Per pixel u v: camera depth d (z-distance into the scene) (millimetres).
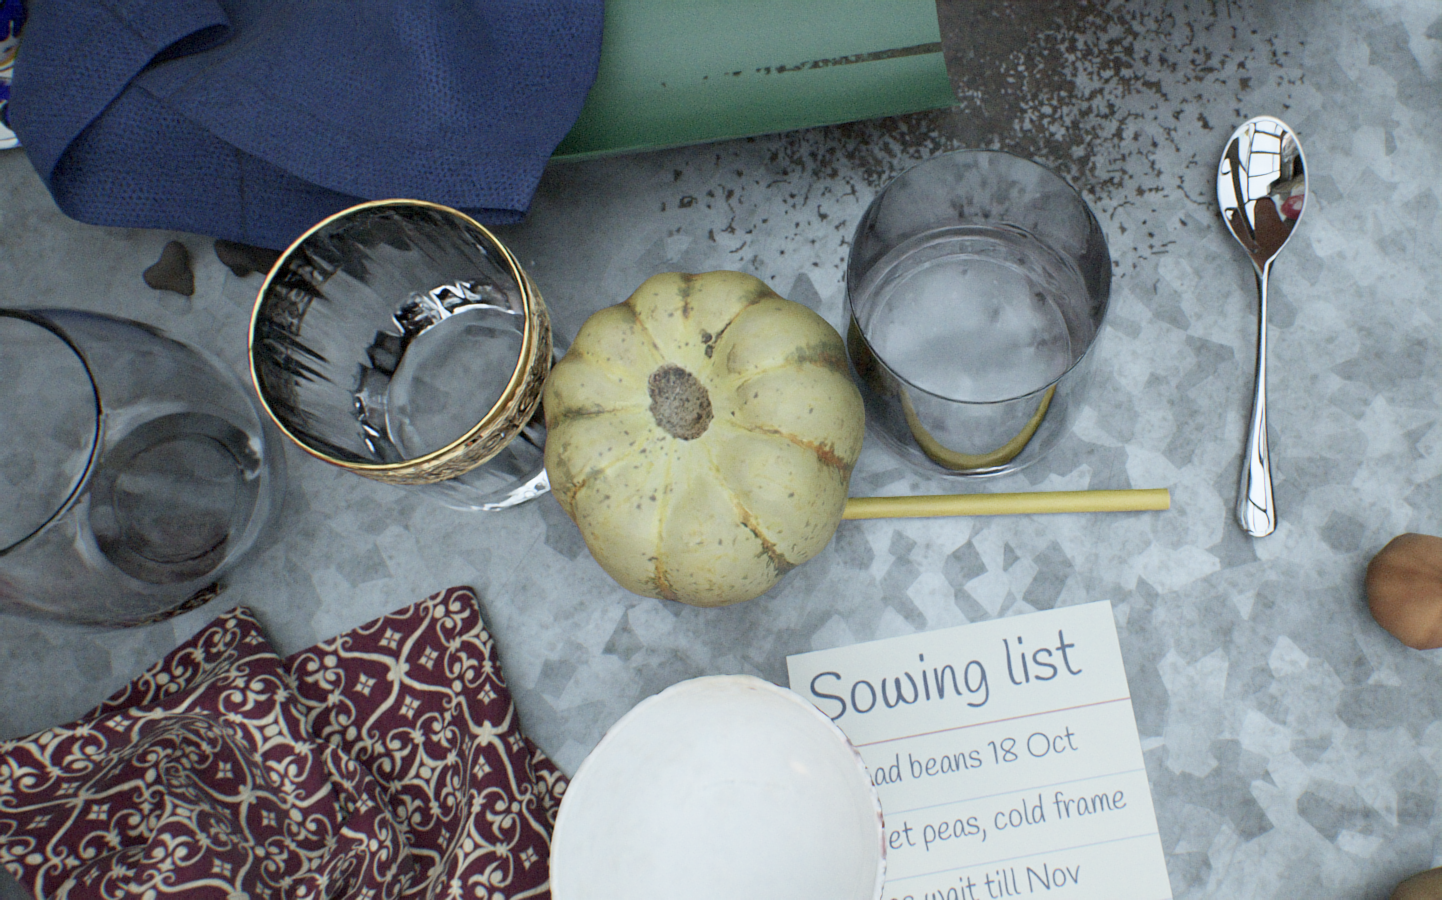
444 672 427
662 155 477
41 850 419
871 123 479
